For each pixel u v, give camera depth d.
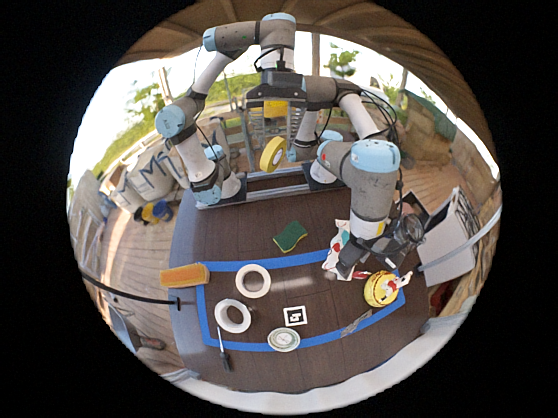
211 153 0.413
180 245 0.458
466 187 1.718
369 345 0.196
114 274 0.737
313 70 1.371
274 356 0.219
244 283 0.385
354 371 0.122
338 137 0.441
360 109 0.229
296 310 0.328
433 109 0.967
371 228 0.163
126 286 0.742
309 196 0.588
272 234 0.492
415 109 1.458
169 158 1.184
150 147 1.643
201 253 0.444
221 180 0.403
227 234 0.494
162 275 0.317
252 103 0.197
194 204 0.586
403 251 0.152
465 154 1.611
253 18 0.507
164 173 1.508
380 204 0.138
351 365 0.151
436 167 2.215
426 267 0.281
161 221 1.550
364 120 0.226
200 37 0.582
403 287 0.308
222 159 0.443
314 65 1.298
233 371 0.150
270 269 0.415
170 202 1.636
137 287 0.833
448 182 1.852
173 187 1.770
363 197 0.147
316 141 0.404
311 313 0.319
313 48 1.044
